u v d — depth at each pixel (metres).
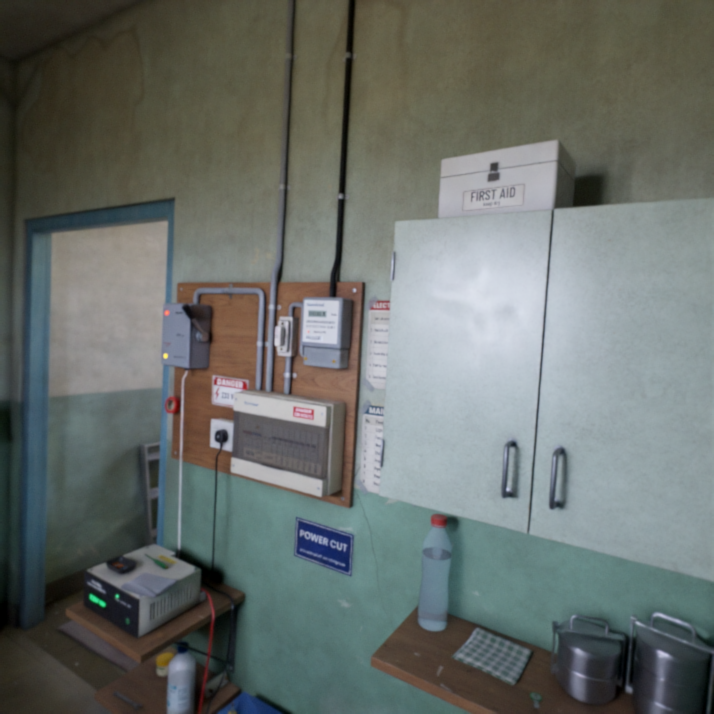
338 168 1.442
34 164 2.362
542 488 0.887
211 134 1.719
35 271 2.447
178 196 1.817
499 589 1.213
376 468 1.391
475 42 1.221
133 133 1.952
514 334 0.908
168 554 1.663
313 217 1.493
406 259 1.022
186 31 1.778
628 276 0.810
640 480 0.806
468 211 1.000
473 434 0.953
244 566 1.672
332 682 1.486
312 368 1.480
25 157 2.406
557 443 0.872
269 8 1.570
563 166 0.935
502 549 1.208
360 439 1.418
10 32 2.169
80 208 2.160
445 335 0.979
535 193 0.922
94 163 2.097
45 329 2.518
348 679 1.455
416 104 1.308
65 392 2.763
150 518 3.157
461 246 0.959
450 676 1.046
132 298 3.071
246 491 1.661
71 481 2.830
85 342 2.838
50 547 2.757
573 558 1.122
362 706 1.431
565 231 0.859
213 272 1.726
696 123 0.987
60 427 2.754
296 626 1.556
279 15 1.549
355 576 1.436
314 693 1.523
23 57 2.377
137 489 3.204
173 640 1.421
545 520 0.885
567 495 0.865
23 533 2.524
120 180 2.002
